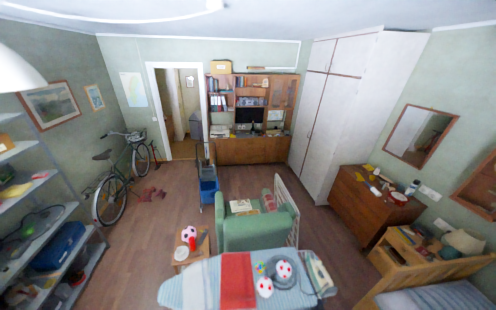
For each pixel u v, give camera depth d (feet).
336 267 6.393
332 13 3.906
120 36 8.628
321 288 3.178
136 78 9.676
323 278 3.465
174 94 13.568
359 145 7.312
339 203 7.832
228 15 4.310
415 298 4.171
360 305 4.882
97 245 6.664
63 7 3.915
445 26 4.981
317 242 7.252
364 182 6.631
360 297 5.598
